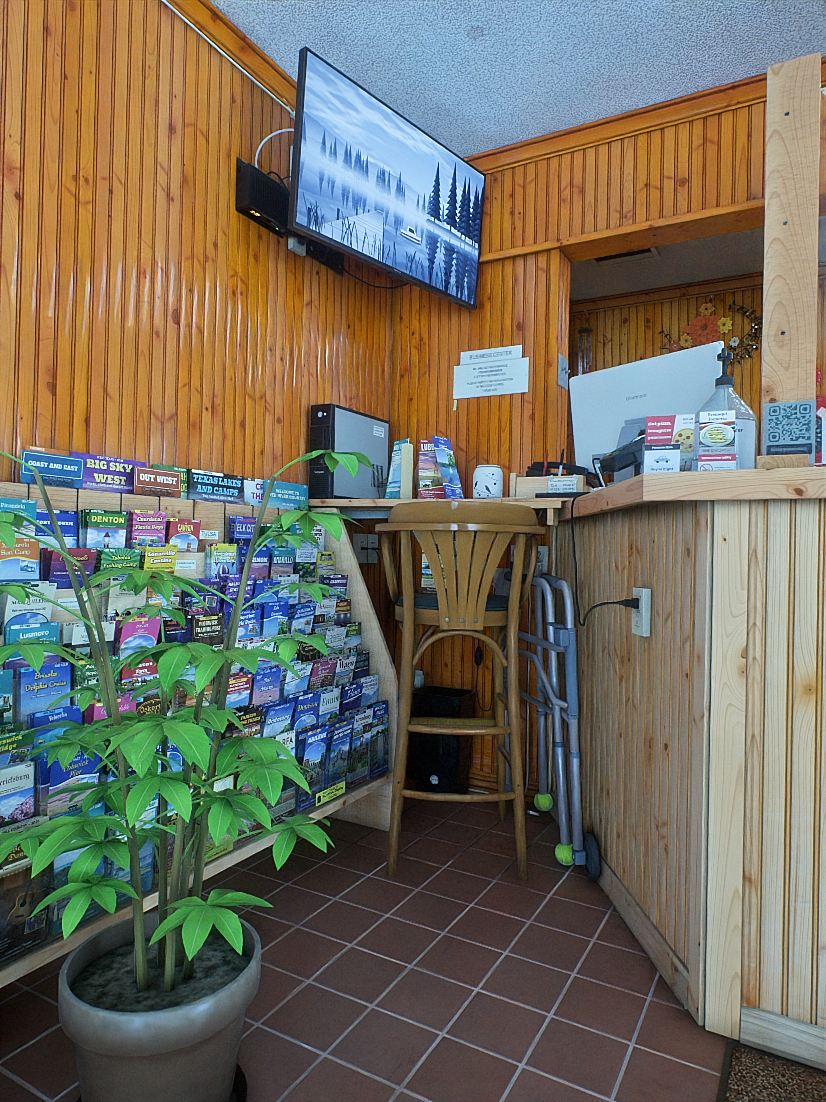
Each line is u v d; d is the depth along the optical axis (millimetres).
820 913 1284
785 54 2134
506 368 2694
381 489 2674
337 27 2063
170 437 1937
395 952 1607
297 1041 1312
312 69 2025
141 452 1854
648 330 3921
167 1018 981
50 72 1619
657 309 3900
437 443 2396
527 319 2660
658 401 2064
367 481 2592
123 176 1794
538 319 2638
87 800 1133
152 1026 975
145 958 1085
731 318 3715
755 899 1331
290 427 2384
